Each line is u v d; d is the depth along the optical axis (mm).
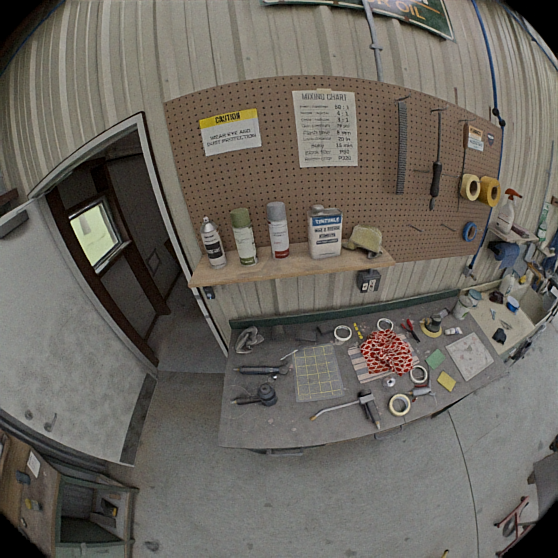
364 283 932
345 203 715
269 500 856
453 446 816
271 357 973
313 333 1044
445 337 853
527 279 1093
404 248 835
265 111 513
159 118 533
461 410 1034
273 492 910
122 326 1502
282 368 879
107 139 536
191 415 1471
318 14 279
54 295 774
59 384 662
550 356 750
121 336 1418
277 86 458
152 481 899
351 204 716
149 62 370
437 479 654
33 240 609
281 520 708
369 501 720
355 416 668
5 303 398
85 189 1321
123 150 1530
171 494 835
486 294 1042
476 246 816
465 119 395
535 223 694
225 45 379
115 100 438
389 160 600
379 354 824
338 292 1047
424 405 613
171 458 1113
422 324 952
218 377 1794
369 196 694
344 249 735
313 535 572
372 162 612
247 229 638
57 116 371
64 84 275
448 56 269
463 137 452
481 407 949
